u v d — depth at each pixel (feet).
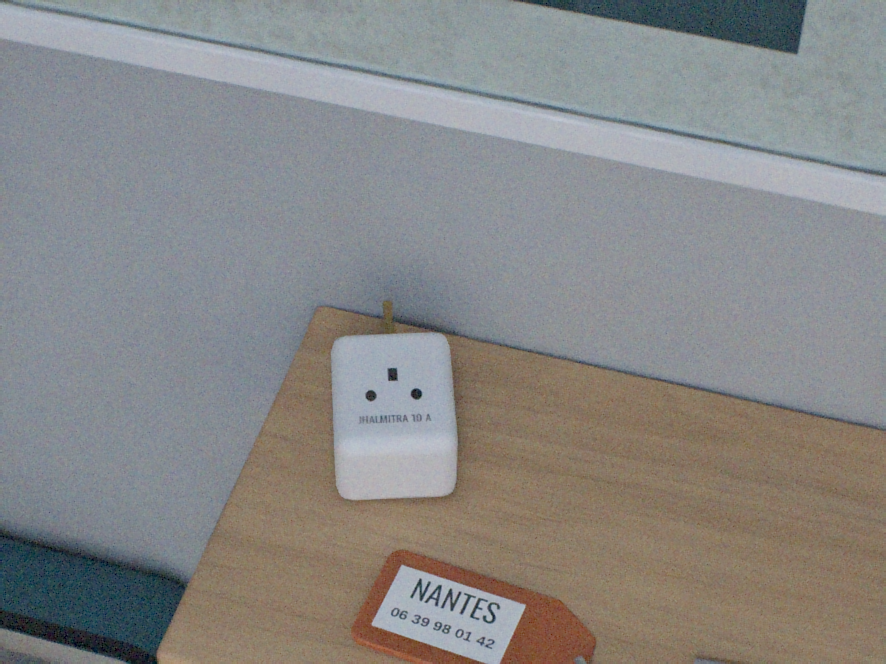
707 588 2.805
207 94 2.899
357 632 2.752
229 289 3.207
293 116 2.880
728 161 2.568
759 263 2.819
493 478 2.932
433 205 2.929
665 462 2.945
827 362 2.923
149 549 3.846
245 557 2.850
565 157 2.781
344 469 2.841
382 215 2.976
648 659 2.733
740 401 3.016
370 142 2.873
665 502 2.900
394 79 2.654
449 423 2.830
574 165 2.787
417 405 2.847
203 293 3.233
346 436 2.816
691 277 2.879
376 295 3.112
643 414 3.003
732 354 2.971
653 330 2.984
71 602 3.757
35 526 3.908
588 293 2.967
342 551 2.854
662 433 2.980
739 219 2.769
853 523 2.871
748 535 2.861
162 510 3.733
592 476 2.931
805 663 2.725
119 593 3.774
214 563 2.844
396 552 2.835
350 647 2.753
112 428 3.587
